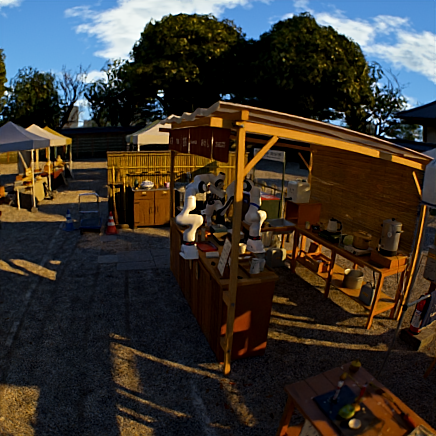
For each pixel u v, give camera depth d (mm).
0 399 1675
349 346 2792
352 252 3404
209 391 2261
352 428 1013
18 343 2485
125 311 3447
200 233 3568
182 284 3890
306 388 1351
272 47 19604
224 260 2528
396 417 1013
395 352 2557
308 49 17526
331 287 4191
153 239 6056
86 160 26231
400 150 2646
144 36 20477
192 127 2958
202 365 2602
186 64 19980
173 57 20325
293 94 25125
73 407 1862
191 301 3471
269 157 6314
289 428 1480
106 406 1974
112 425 1768
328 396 1258
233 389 2286
